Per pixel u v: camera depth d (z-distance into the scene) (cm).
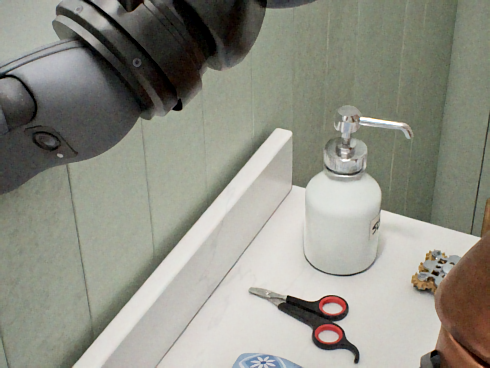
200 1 36.5
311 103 112.3
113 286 80.0
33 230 67.3
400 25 137.5
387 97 141.2
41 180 66.6
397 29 136.6
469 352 40.1
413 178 170.0
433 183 187.1
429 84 162.4
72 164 69.6
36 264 68.7
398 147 154.6
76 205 71.5
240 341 87.5
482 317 38.4
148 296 81.3
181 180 86.4
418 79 154.9
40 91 36.3
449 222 192.1
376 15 125.9
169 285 83.0
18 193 64.6
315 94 112.7
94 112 37.2
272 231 99.7
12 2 61.0
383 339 87.5
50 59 36.4
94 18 36.2
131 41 36.1
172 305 84.6
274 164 98.3
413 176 169.6
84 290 75.9
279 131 100.7
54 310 72.6
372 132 138.7
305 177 117.2
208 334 88.2
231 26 37.2
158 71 36.8
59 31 38.7
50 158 39.1
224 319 89.7
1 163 38.9
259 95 97.5
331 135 122.1
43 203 67.5
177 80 37.1
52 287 71.5
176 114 82.2
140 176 79.3
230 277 94.3
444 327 41.4
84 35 36.3
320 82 113.2
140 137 77.6
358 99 128.4
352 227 90.4
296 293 92.4
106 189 74.8
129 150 76.5
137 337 79.9
